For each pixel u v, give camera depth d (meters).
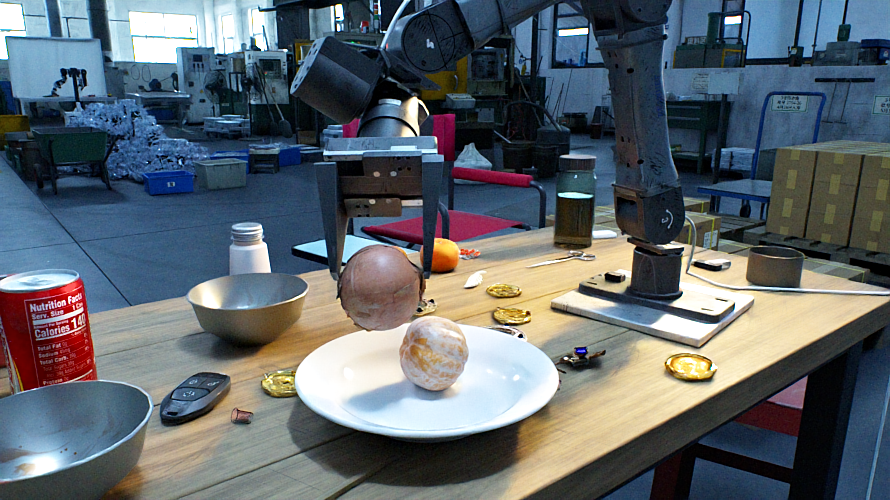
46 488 0.386
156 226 4.581
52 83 12.054
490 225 2.374
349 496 0.452
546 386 0.533
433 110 10.133
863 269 2.499
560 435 0.531
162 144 6.997
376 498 0.450
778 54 10.643
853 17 9.583
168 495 0.452
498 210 5.117
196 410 0.551
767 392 0.678
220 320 0.665
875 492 1.631
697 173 7.364
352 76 0.595
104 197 5.712
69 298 0.548
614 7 0.693
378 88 0.637
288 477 0.473
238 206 5.329
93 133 5.871
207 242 4.132
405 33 0.612
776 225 3.834
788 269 0.908
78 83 11.557
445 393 0.585
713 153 7.064
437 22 0.621
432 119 2.553
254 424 0.546
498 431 0.537
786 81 6.962
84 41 12.252
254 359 0.673
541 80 11.649
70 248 3.968
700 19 11.477
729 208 5.343
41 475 0.378
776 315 0.810
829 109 6.612
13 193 5.893
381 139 0.570
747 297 0.843
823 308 0.836
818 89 6.721
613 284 0.862
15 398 0.474
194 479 0.470
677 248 0.794
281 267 3.583
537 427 0.544
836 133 6.648
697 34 11.564
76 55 12.203
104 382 0.496
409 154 0.547
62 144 5.752
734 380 0.631
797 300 0.866
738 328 0.766
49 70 11.984
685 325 0.744
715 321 0.753
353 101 0.599
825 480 0.952
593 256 1.071
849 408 0.947
